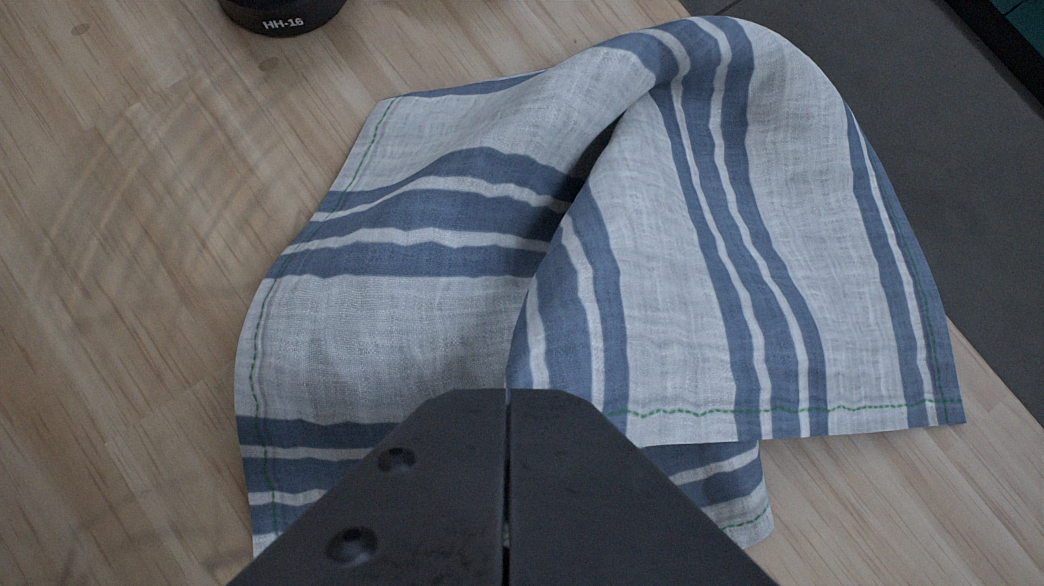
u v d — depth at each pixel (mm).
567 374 117
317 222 171
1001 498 184
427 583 62
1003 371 1155
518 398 105
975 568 179
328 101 194
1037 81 1280
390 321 144
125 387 169
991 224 1224
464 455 87
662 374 137
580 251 137
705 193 187
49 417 165
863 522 179
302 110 192
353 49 199
